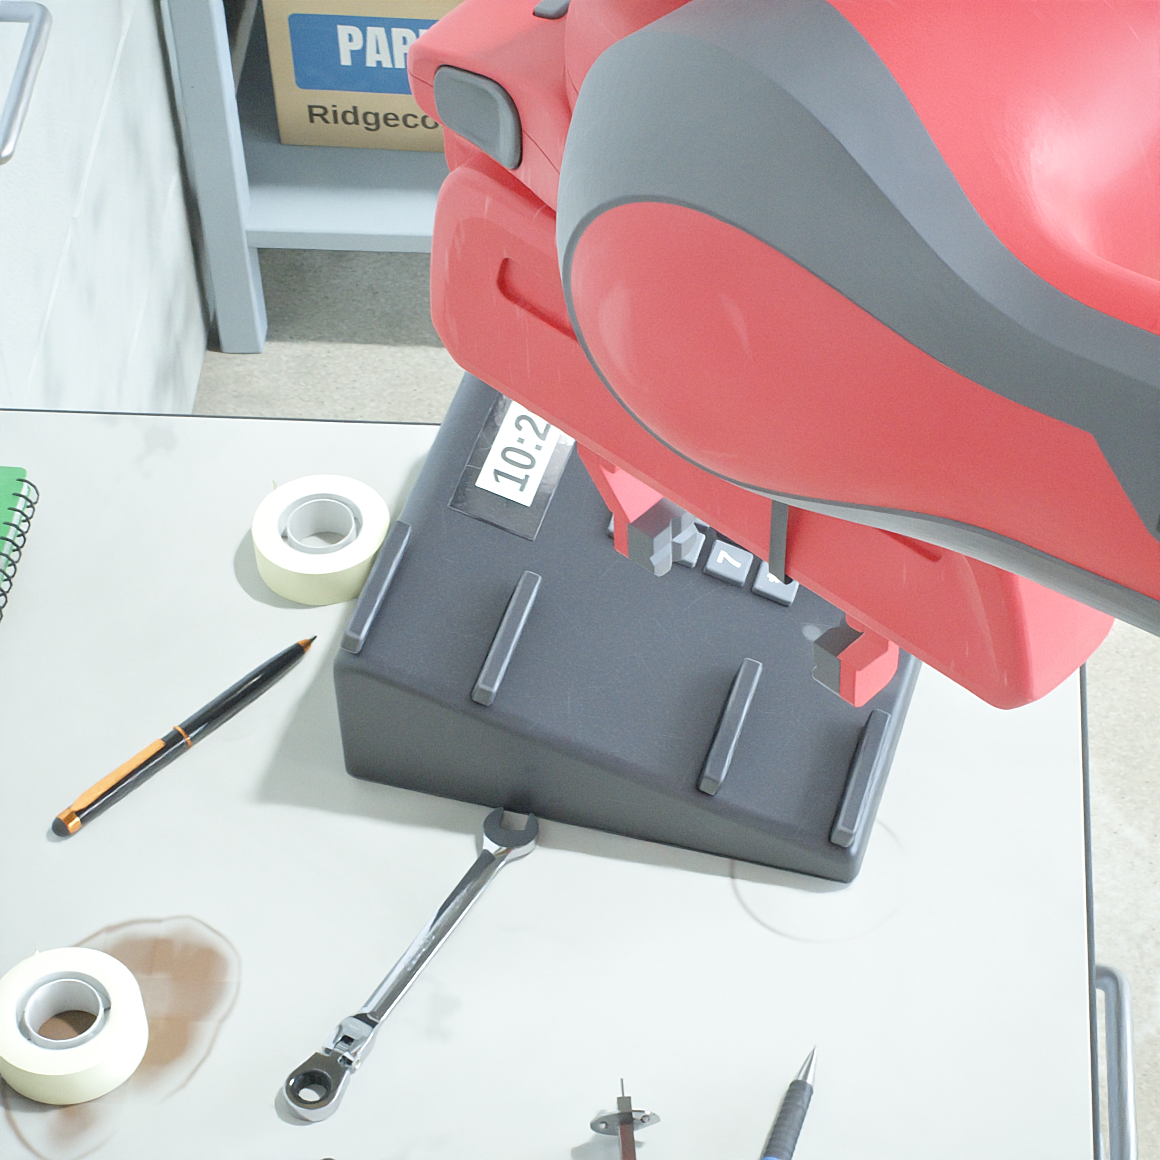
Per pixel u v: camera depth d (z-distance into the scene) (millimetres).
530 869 1219
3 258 2064
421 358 2727
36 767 1261
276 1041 1172
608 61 596
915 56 572
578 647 1221
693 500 827
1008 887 1206
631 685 1216
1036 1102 1144
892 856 1218
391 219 2634
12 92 1559
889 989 1178
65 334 2237
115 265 2383
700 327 578
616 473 870
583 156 594
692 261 572
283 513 1321
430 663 1201
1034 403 553
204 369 2728
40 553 1335
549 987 1184
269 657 1294
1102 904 2331
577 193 593
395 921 1206
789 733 1220
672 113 573
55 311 2206
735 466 603
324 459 1365
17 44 2077
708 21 580
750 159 563
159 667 1292
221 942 1202
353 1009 1180
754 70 565
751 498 808
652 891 1211
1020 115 574
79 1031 1177
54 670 1293
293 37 2613
